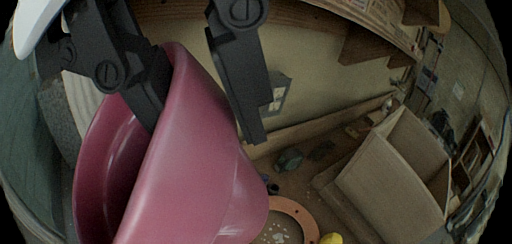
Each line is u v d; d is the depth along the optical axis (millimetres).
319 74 583
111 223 89
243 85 51
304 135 678
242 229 94
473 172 777
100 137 123
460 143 1271
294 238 403
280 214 459
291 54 466
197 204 50
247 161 111
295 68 507
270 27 383
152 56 57
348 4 143
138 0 197
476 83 838
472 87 957
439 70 1620
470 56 848
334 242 333
